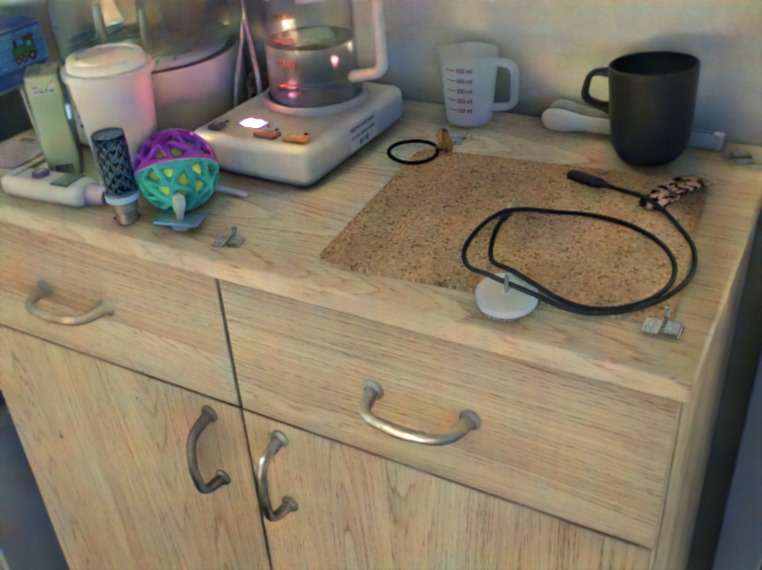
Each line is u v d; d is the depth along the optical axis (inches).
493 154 36.93
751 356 41.42
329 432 32.73
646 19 35.99
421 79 42.79
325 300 28.72
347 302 28.25
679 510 33.54
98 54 35.58
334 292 28.35
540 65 39.33
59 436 44.09
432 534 32.73
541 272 28.19
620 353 24.47
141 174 32.26
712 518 47.60
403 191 34.02
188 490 40.29
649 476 26.00
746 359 41.64
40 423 44.42
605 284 27.34
